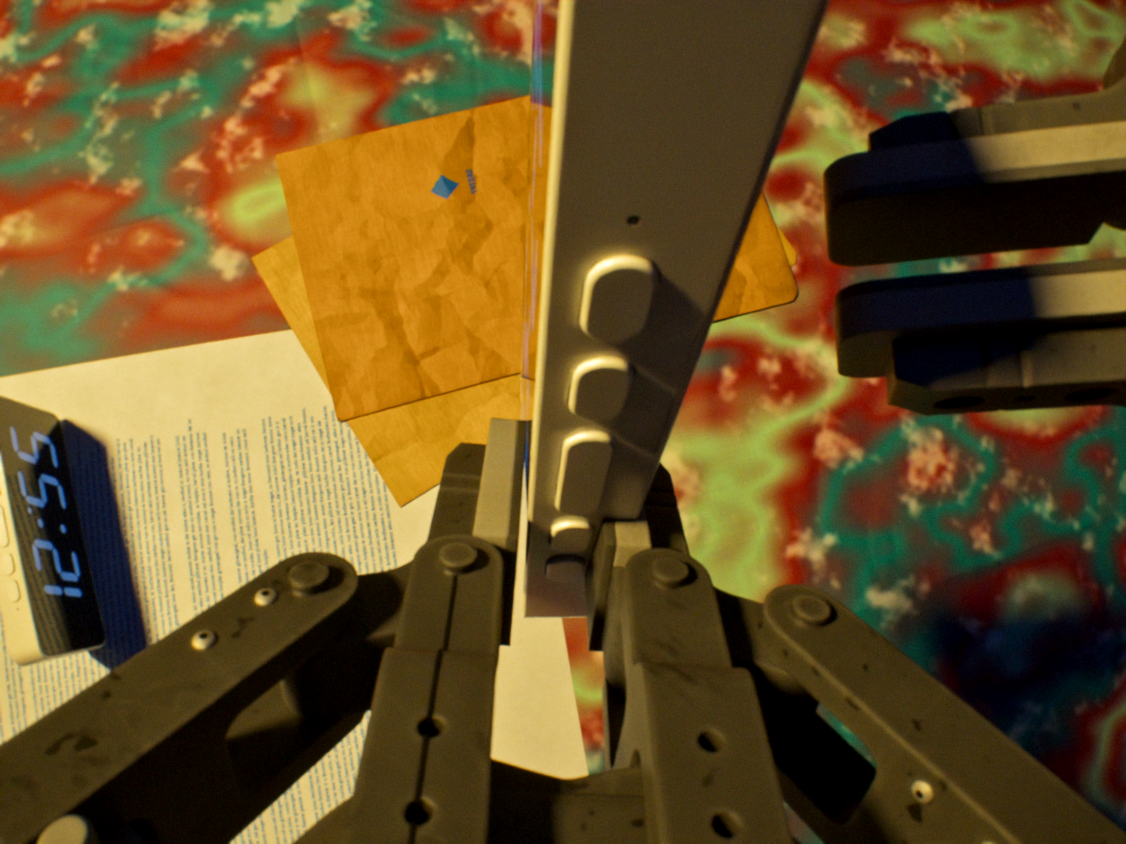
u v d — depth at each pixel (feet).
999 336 0.279
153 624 1.416
